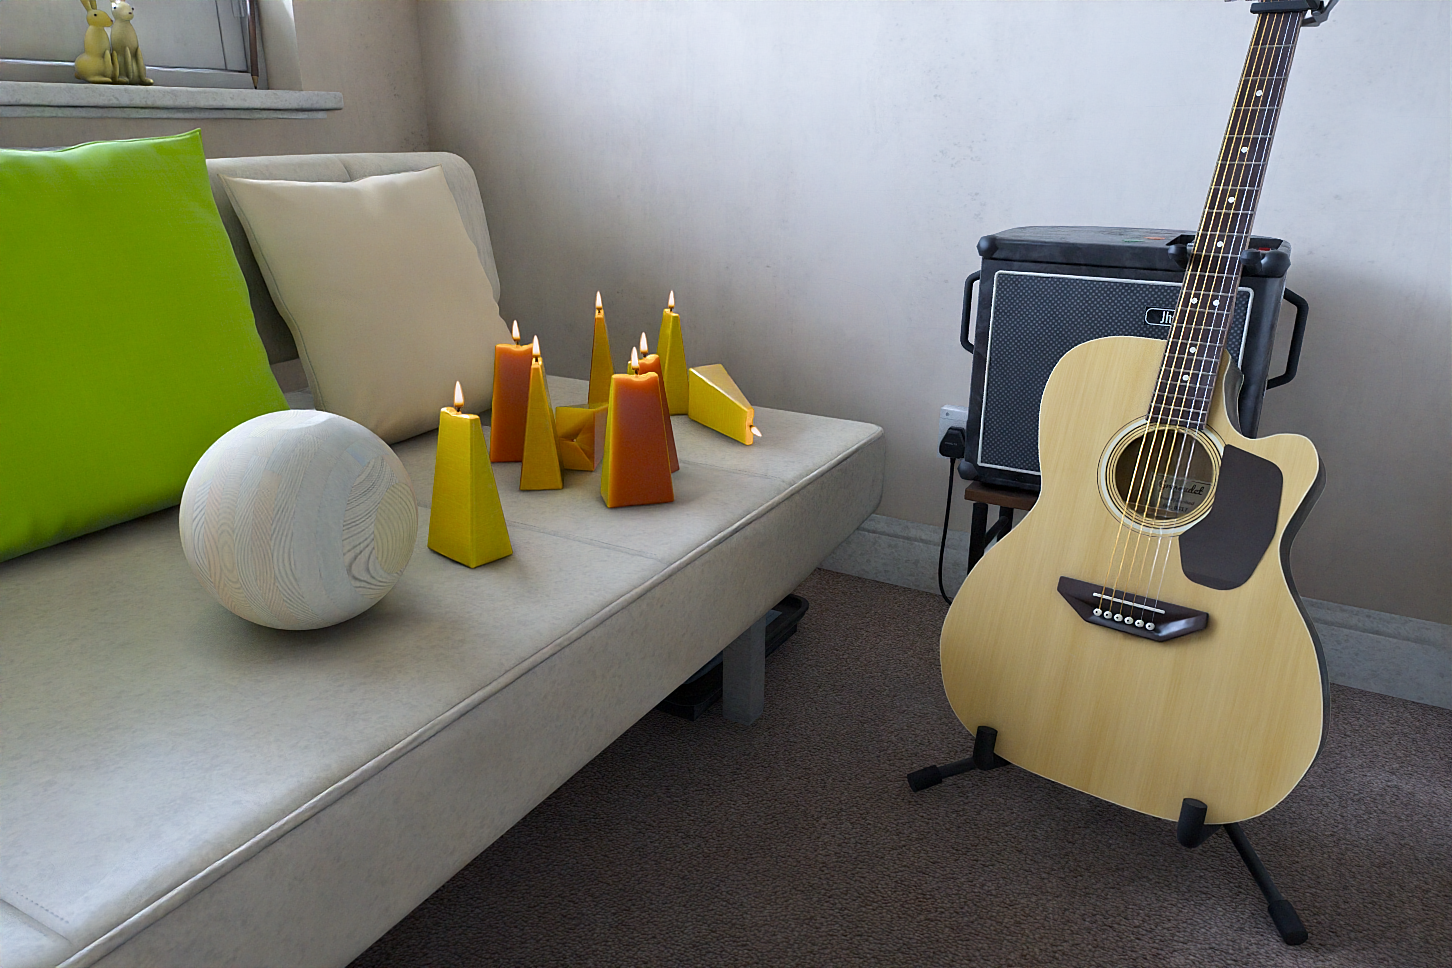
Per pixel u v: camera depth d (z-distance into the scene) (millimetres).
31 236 1064
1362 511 1539
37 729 794
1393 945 1107
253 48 1865
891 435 1867
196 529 858
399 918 809
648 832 1262
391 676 863
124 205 1149
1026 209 1647
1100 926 1124
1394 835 1273
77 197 1114
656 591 1061
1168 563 1145
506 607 984
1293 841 1259
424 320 1455
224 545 846
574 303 2125
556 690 934
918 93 1677
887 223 1761
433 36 2109
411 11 2097
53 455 1061
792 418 1596
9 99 1470
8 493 1038
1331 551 1574
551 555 1102
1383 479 1515
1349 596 1580
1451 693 1535
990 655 1236
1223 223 1152
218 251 1247
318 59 1931
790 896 1162
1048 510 1221
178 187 1226
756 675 1470
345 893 750
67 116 1569
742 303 1938
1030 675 1209
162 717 806
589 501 1252
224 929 665
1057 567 1207
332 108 1923
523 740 903
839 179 1781
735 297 1941
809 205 1820
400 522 910
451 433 1060
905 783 1357
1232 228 1146
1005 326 1424
